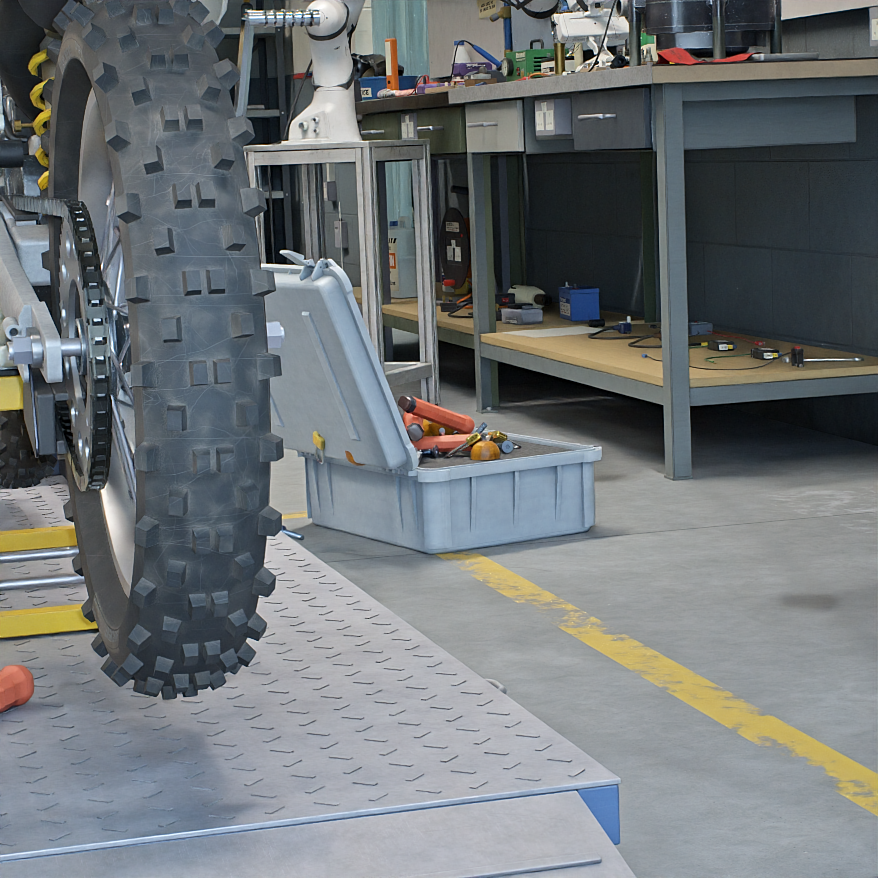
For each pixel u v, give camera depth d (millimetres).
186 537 1820
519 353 5896
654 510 4522
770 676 3110
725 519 4384
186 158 1799
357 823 1857
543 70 6744
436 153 6809
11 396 2626
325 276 3982
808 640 3319
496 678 3161
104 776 2014
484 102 6134
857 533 4176
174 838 1836
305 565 2989
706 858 2342
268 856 1805
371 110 7217
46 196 2302
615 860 1813
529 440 4472
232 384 1784
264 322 1810
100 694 2321
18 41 2486
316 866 1792
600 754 2751
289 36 11042
